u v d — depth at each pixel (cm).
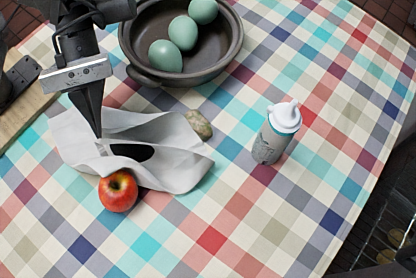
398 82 72.2
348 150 63.3
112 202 50.3
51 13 39.2
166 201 56.5
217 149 61.4
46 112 62.0
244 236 54.9
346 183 60.2
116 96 64.6
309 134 64.1
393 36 79.1
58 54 38.5
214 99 65.9
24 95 61.2
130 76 61.0
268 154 56.1
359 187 60.1
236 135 62.9
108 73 40.7
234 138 62.6
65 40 44.7
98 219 54.2
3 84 55.9
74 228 53.1
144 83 60.4
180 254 52.8
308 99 67.6
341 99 68.4
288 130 48.8
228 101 65.9
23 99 60.8
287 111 47.4
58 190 55.6
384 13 203.3
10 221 52.1
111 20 44.7
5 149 57.4
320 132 64.5
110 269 50.7
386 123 66.8
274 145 52.7
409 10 210.0
